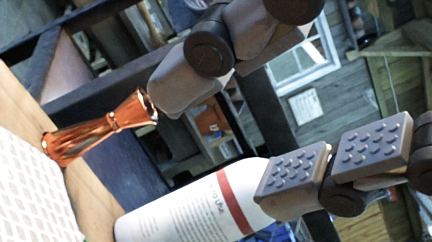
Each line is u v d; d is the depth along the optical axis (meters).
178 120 1.761
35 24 3.262
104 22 1.508
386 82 5.244
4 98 0.481
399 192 6.241
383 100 5.306
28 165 0.326
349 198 0.132
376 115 5.459
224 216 0.565
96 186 0.606
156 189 1.434
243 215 0.566
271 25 0.106
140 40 1.550
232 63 0.116
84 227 0.520
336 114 5.325
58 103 0.810
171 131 1.779
